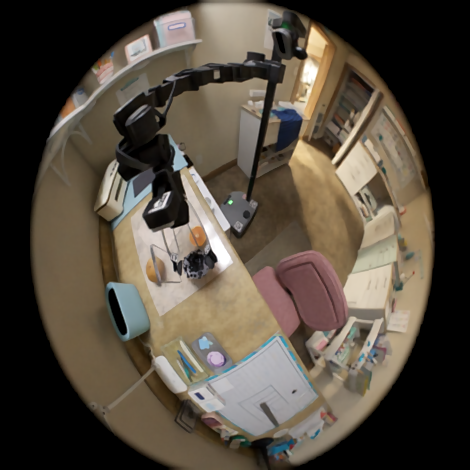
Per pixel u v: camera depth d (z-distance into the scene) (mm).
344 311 305
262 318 401
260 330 389
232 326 393
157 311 391
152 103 114
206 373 331
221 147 1137
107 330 217
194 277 303
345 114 1070
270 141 915
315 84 738
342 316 315
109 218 452
